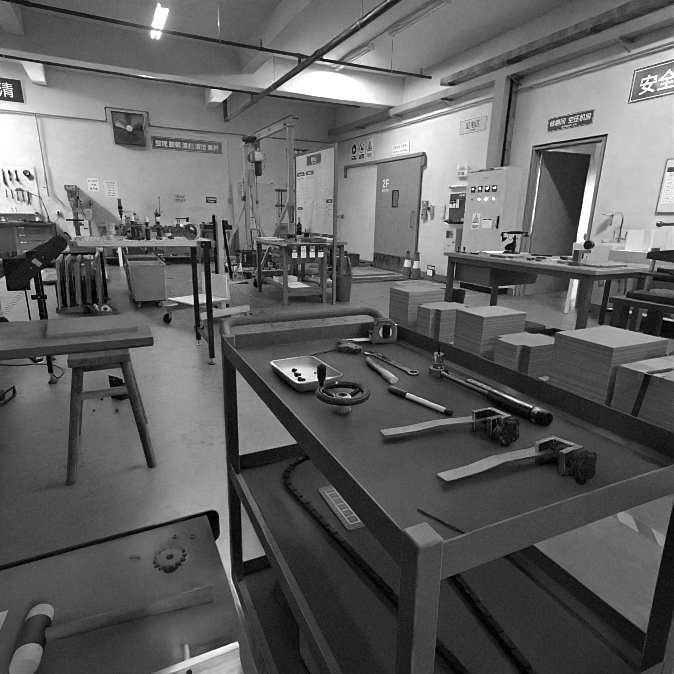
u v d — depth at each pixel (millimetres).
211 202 10867
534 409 809
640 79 5229
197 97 10237
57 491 2011
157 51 7198
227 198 11004
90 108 9474
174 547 1039
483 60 7207
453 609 856
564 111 6067
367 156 10494
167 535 1077
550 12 6141
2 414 2745
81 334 2079
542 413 796
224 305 5139
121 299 6235
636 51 5253
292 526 1066
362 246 11105
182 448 2373
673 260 2932
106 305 5218
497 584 915
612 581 1577
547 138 6320
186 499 1959
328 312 1359
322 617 833
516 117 6743
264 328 4830
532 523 510
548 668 755
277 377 1011
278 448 1340
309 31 6823
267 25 6400
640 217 5347
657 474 597
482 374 1047
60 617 868
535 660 767
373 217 10523
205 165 10627
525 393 942
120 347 2042
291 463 1304
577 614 855
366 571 925
